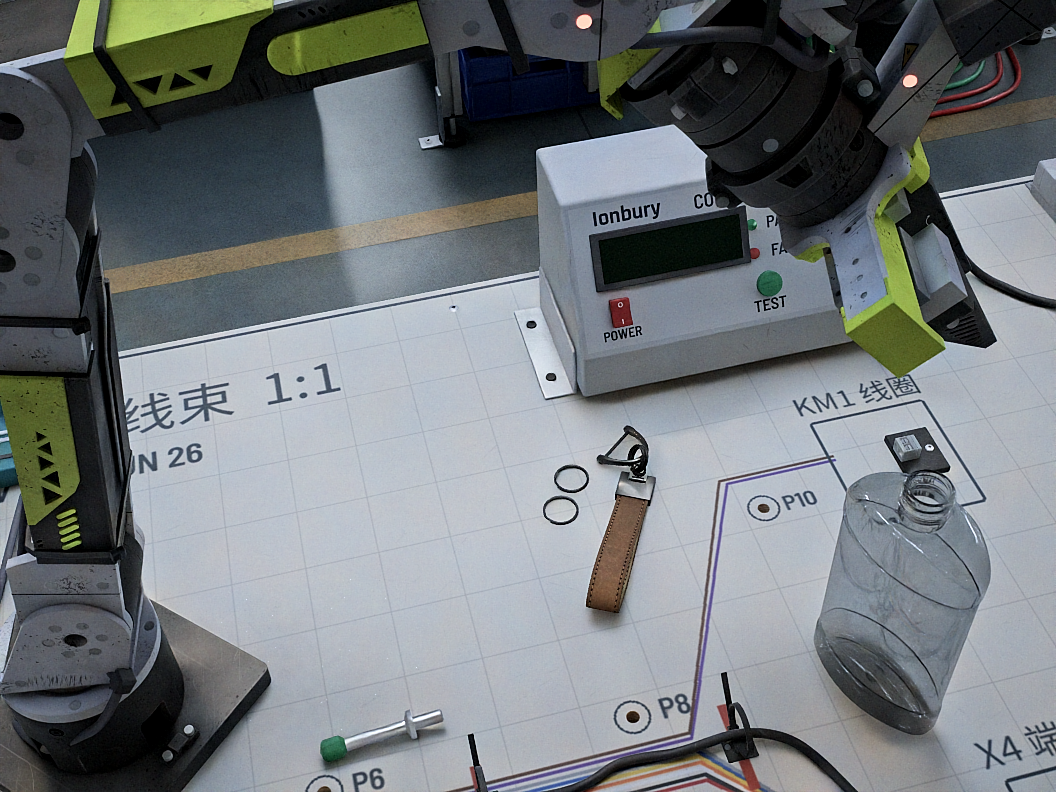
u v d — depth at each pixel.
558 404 0.972
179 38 0.436
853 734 0.777
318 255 2.415
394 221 2.474
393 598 0.857
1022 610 0.833
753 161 0.501
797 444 0.936
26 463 0.582
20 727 0.781
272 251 2.426
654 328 0.935
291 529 0.900
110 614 0.675
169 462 0.946
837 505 0.897
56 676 0.707
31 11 0.476
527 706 0.798
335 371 1.004
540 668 0.816
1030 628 0.823
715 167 0.540
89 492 0.602
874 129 0.508
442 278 2.358
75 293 0.522
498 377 0.993
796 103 0.488
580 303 0.919
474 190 2.533
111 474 0.617
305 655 0.829
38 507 0.605
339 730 0.792
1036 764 0.760
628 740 0.780
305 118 2.722
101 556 0.635
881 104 0.501
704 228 0.919
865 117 0.508
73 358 0.545
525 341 1.015
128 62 0.441
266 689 0.813
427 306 1.052
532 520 0.897
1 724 0.786
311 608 0.854
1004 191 1.126
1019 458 0.919
